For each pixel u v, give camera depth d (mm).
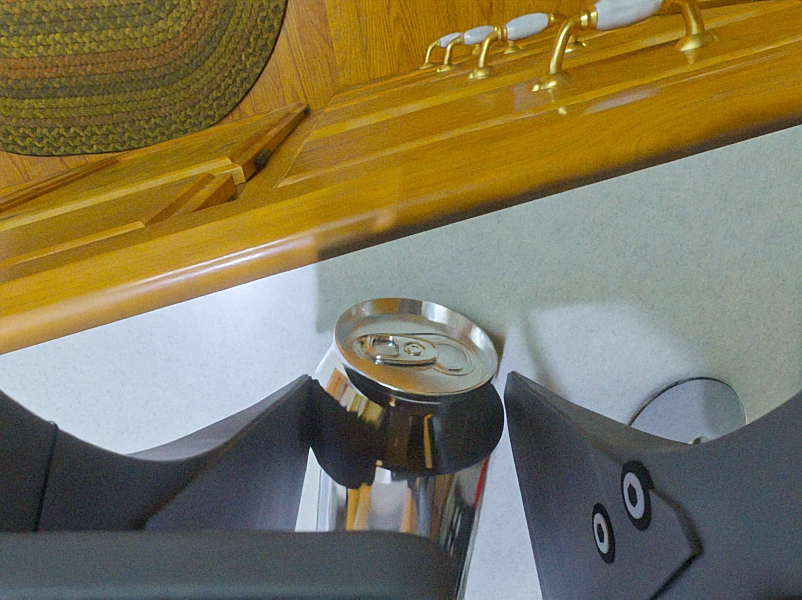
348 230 165
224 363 177
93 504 50
